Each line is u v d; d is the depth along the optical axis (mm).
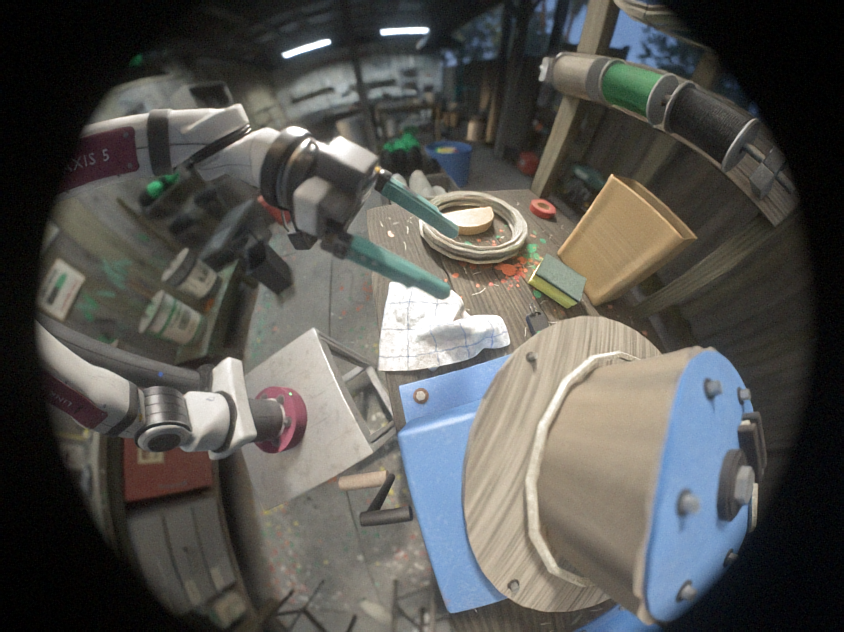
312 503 686
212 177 78
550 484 89
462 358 254
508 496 99
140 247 524
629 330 150
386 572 513
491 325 255
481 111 3032
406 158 1262
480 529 89
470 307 306
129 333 449
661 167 626
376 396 970
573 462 78
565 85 163
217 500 468
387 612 365
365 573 503
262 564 431
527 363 144
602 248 246
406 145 1374
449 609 61
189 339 756
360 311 1226
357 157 97
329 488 734
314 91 3155
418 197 168
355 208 132
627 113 140
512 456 112
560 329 157
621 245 210
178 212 825
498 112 2522
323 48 2222
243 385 264
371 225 425
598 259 261
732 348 534
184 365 777
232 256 1304
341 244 112
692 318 932
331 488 735
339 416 378
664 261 173
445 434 139
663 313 1101
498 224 410
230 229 1176
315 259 1500
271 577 393
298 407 359
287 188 97
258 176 89
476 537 86
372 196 1961
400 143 1362
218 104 740
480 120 2743
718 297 652
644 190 180
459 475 123
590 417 88
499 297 313
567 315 291
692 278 157
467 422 143
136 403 75
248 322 1230
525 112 2057
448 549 93
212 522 363
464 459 124
